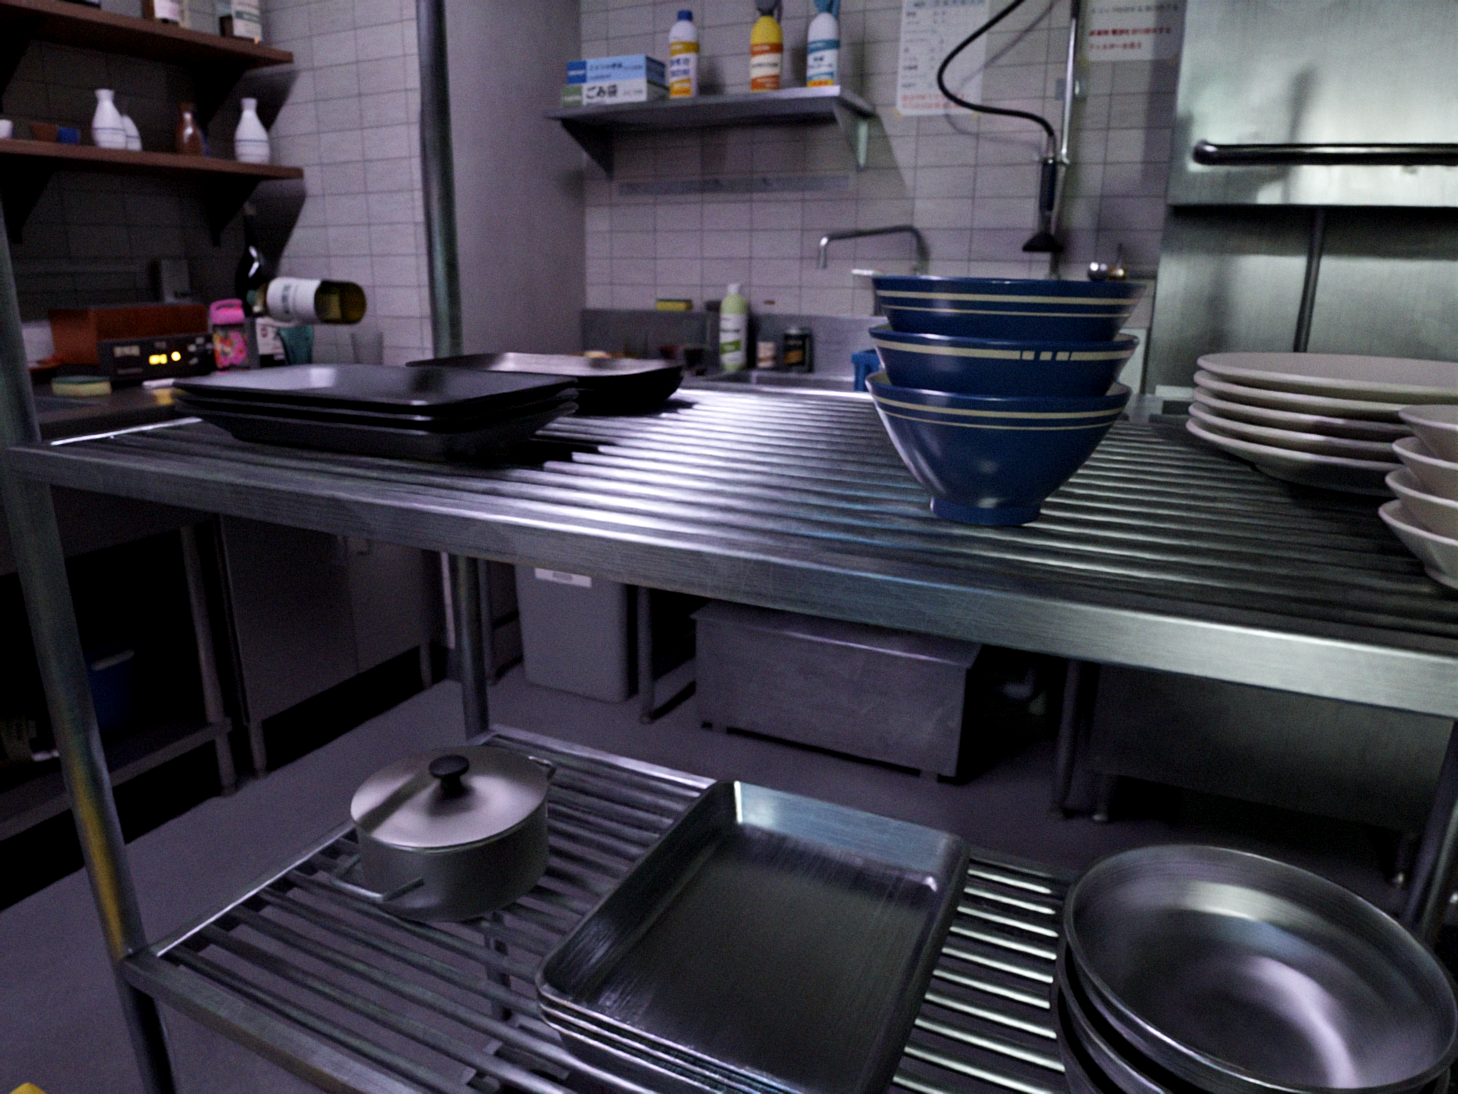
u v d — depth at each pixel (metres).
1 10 1.673
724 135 2.501
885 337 0.384
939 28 2.202
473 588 1.019
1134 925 0.603
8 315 0.564
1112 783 1.886
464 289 2.323
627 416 0.699
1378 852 1.803
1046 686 2.374
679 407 0.768
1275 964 0.581
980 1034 0.638
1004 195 2.241
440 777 0.771
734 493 0.481
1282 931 0.584
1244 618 0.296
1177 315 2.106
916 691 2.024
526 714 2.373
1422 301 1.893
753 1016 0.622
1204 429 0.545
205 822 1.875
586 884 0.799
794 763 2.150
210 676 1.888
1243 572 0.361
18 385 0.575
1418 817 1.620
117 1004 1.388
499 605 2.625
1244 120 1.464
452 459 0.533
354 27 2.152
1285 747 1.691
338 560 2.121
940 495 0.409
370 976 0.688
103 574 2.059
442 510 0.424
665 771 0.981
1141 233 2.134
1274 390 0.476
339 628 2.150
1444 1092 0.447
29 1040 1.310
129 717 1.877
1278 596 0.333
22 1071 1.255
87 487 0.544
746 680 2.205
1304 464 0.457
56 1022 1.346
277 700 2.013
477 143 2.289
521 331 2.551
